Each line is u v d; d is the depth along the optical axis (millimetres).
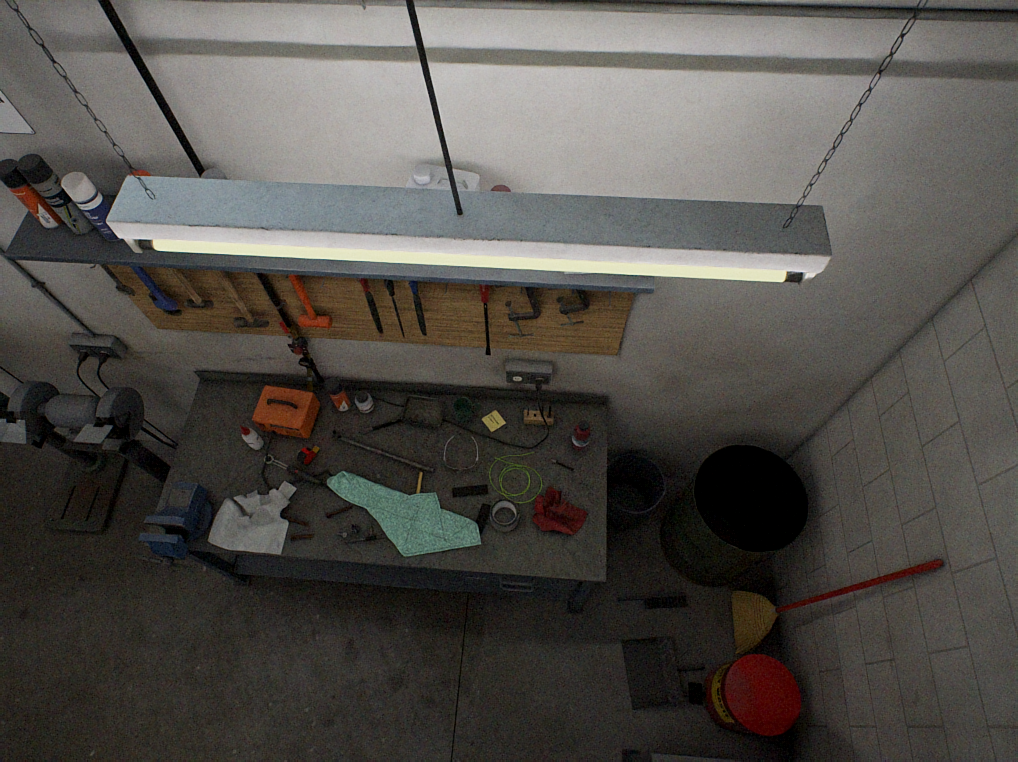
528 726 3013
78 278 2302
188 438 2776
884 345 2253
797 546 3021
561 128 1553
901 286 1965
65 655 3211
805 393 2602
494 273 1724
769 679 2714
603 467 2666
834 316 2128
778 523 3009
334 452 2728
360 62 1440
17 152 1775
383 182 1760
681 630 3191
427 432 2760
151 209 1116
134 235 1134
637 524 3389
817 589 2786
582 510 2563
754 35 1310
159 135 1678
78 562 3425
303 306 2307
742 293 2061
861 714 2367
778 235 1054
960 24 1257
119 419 2640
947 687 1901
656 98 1458
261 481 2677
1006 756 1656
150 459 3131
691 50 1350
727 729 2965
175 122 1588
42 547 3467
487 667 3136
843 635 2536
